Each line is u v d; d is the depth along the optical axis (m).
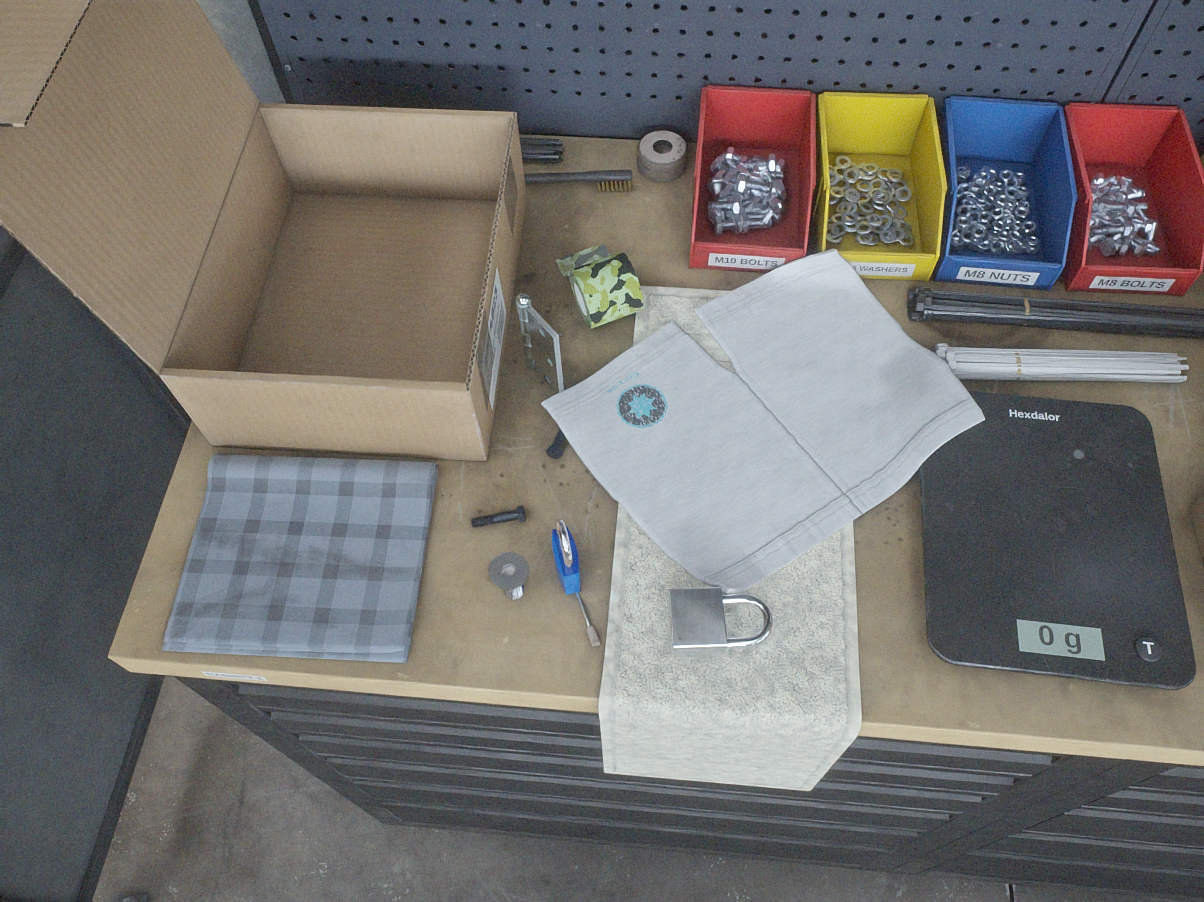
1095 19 0.834
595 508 0.784
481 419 0.767
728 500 0.776
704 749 0.774
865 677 0.710
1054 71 0.883
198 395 0.746
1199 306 0.875
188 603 0.744
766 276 0.889
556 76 0.939
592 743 0.915
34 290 1.160
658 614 0.733
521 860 1.509
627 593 0.742
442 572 0.758
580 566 0.759
